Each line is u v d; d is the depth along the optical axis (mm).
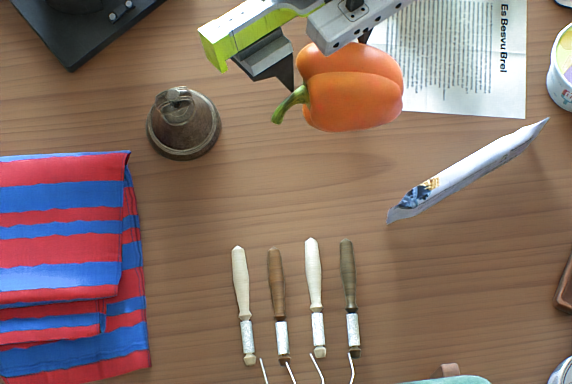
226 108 1025
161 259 990
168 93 941
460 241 988
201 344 970
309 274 972
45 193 987
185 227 997
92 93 1032
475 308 973
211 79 1033
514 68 1029
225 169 1010
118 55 1041
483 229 991
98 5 1026
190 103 957
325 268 985
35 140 1022
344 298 978
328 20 770
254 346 969
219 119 1017
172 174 1010
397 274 982
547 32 1038
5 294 962
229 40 835
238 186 1006
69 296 959
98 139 1020
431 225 993
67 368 963
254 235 994
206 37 833
